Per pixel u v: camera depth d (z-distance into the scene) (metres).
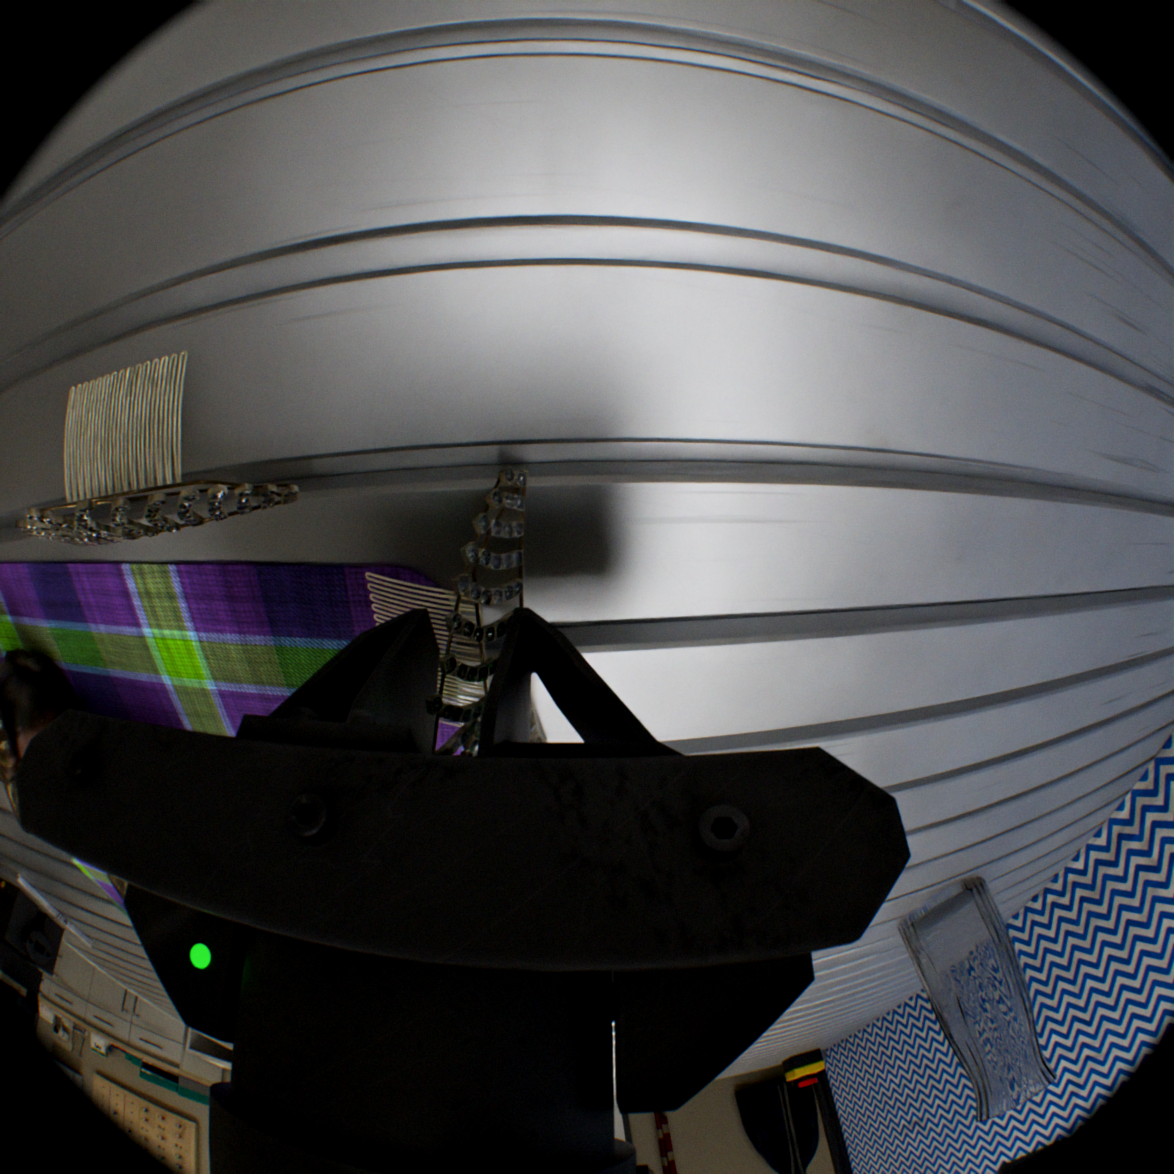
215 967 0.057
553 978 0.057
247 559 0.128
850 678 0.175
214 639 0.139
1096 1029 0.267
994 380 0.121
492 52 0.079
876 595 0.157
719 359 0.116
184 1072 1.213
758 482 0.134
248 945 0.056
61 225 0.066
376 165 0.083
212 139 0.069
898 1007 0.676
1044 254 0.099
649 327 0.111
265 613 0.136
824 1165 1.306
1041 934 0.422
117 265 0.079
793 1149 1.400
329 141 0.078
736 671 0.167
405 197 0.089
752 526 0.140
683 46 0.080
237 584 0.130
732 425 0.125
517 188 0.091
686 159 0.090
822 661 0.169
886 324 0.113
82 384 0.093
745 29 0.071
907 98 0.080
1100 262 0.098
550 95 0.080
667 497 0.133
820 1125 1.506
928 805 0.238
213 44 0.052
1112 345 0.114
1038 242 0.097
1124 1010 0.241
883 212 0.097
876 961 0.414
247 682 0.148
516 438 0.121
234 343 0.099
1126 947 0.282
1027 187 0.088
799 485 0.135
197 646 0.139
